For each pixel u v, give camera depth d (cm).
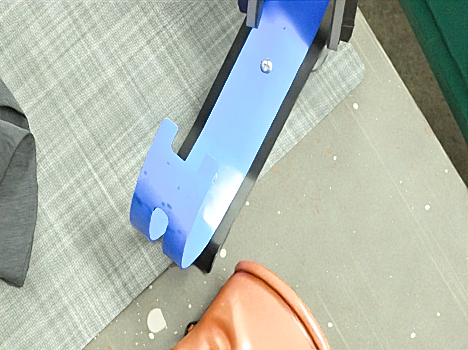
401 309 61.5
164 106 63.7
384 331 61.3
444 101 141.8
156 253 62.0
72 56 64.3
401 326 61.3
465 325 61.3
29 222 61.6
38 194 62.6
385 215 62.6
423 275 61.9
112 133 63.3
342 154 63.3
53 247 62.0
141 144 63.2
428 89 142.2
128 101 63.7
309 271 61.9
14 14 64.8
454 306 61.5
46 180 62.8
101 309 61.3
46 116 63.5
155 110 63.6
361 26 64.8
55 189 62.7
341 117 63.7
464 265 62.0
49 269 61.8
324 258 62.1
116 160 63.0
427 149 63.3
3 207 61.9
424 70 142.7
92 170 62.9
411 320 61.4
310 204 62.7
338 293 61.7
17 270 60.4
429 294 61.7
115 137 63.3
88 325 61.2
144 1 64.9
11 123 63.2
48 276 61.7
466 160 140.3
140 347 61.1
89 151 63.1
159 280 61.8
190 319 61.4
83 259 61.9
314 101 63.7
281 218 62.5
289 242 62.2
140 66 64.1
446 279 61.8
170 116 63.5
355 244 62.2
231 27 64.6
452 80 120.8
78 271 61.8
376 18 144.1
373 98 63.9
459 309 61.5
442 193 62.8
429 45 121.7
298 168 63.1
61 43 64.4
